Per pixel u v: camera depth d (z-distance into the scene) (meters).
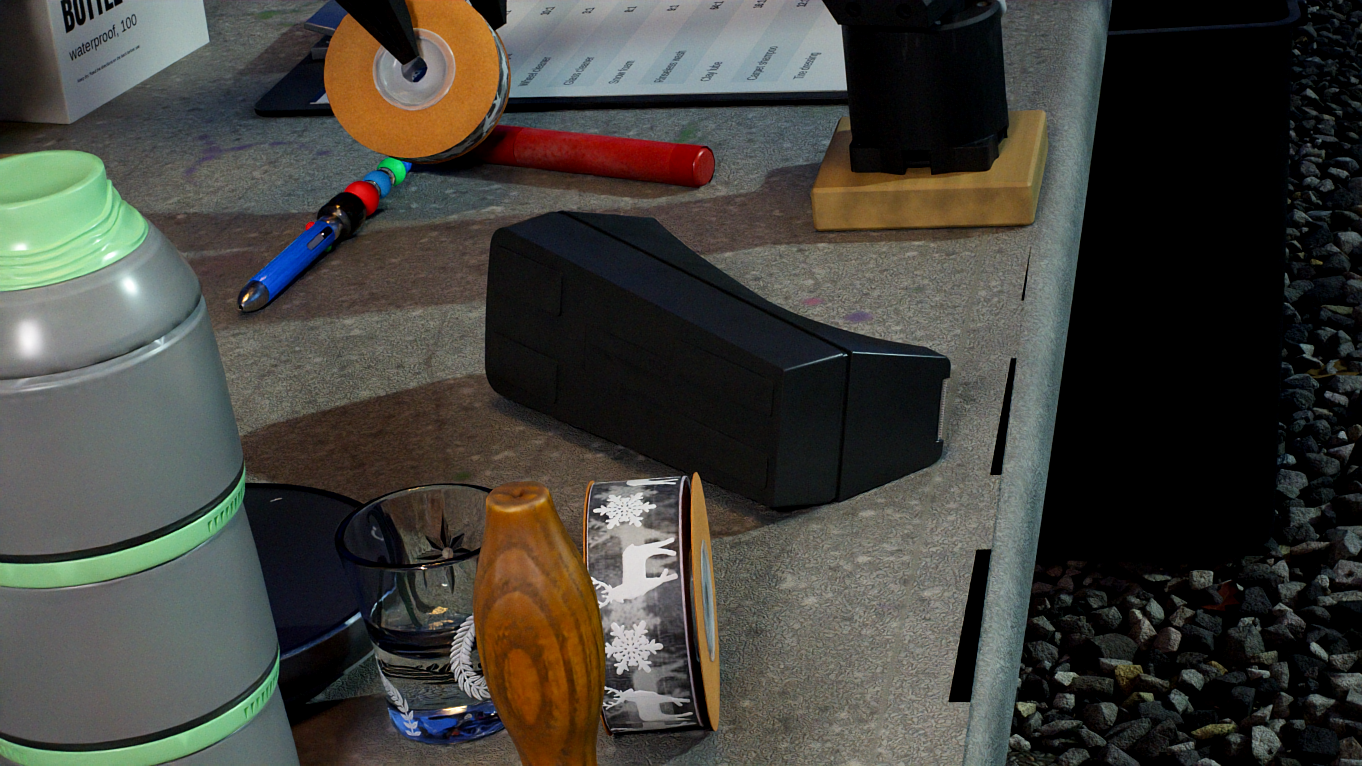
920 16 1.100
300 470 1.001
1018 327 1.047
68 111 1.372
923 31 1.117
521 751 0.618
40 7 1.352
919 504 0.930
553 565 0.596
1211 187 2.289
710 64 1.338
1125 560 2.460
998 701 0.837
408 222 1.206
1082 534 2.445
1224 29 2.220
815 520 0.928
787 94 1.292
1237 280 2.324
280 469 1.003
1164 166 2.284
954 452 0.961
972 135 1.138
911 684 0.830
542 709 0.605
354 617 0.852
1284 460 2.608
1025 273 1.091
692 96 1.303
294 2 1.520
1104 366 2.370
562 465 0.983
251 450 1.019
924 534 0.912
